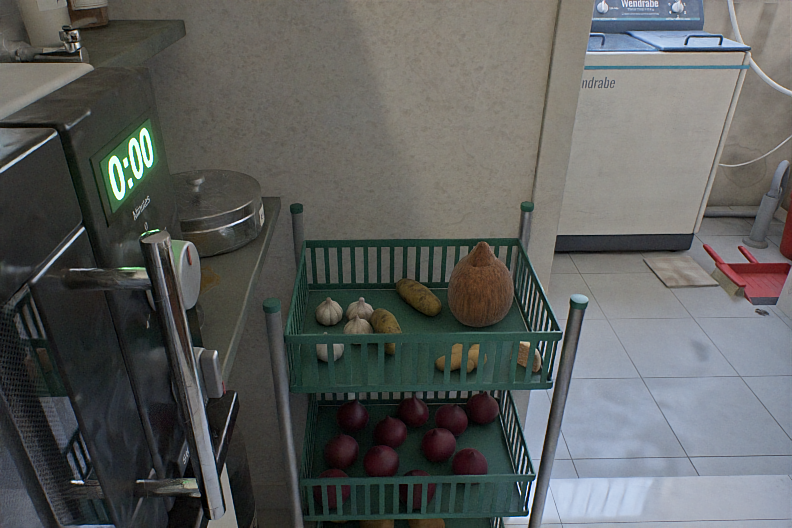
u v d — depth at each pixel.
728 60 2.017
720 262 2.232
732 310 2.072
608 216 2.305
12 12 0.486
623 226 2.329
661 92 2.066
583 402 1.677
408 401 1.095
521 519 1.350
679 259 2.357
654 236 2.364
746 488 1.425
